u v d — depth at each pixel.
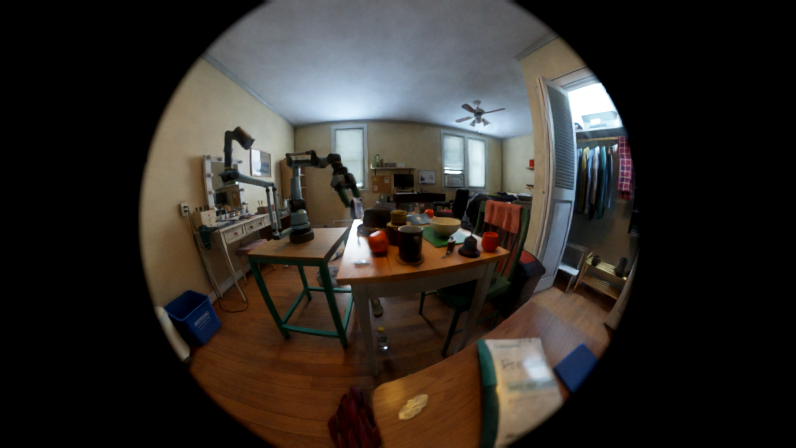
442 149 3.623
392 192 3.706
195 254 0.748
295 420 0.285
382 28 0.804
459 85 1.700
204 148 0.799
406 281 0.455
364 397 0.438
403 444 0.078
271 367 0.522
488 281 0.521
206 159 0.812
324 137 3.130
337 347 0.766
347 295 1.302
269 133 1.979
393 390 0.163
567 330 0.169
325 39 0.850
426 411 0.124
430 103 2.383
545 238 0.879
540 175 1.097
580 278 0.789
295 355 0.651
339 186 0.570
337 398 0.448
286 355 0.633
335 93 1.936
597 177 0.617
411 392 0.158
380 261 0.470
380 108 2.628
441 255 0.493
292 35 0.679
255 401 0.295
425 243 0.606
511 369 0.132
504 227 0.761
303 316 0.993
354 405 0.388
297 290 1.307
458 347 0.653
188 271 0.638
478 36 0.746
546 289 1.013
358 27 0.769
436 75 1.545
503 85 1.423
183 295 0.516
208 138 0.820
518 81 1.219
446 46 0.989
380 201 3.185
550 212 0.827
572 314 0.623
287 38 0.692
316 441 0.217
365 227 0.761
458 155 3.769
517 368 0.129
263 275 1.481
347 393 0.482
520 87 1.324
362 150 3.379
